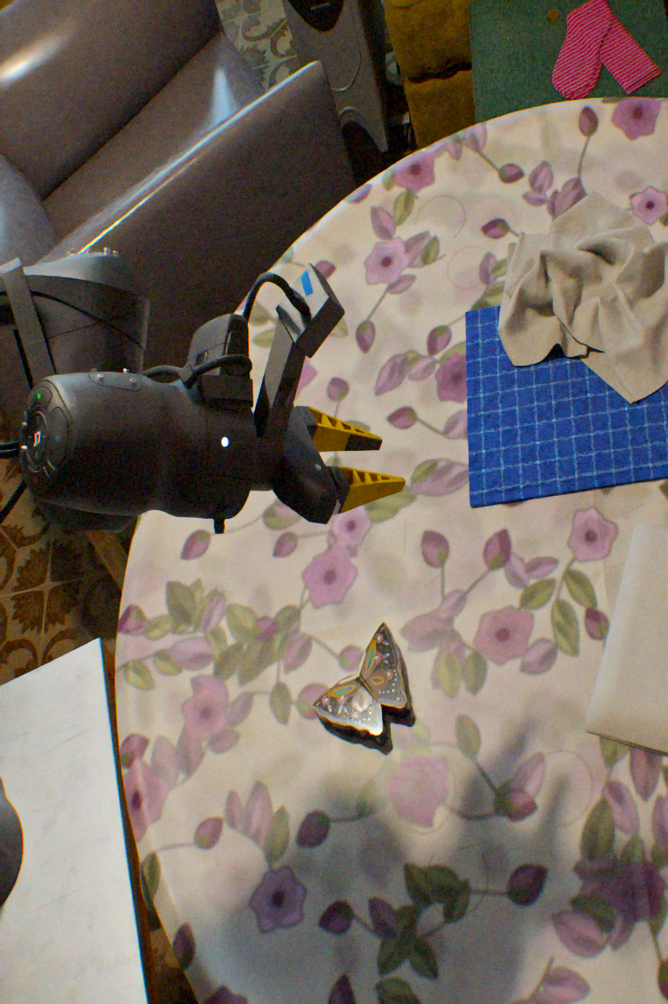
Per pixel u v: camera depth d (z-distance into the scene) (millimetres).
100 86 2207
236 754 1279
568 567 1295
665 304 1414
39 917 1363
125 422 855
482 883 1152
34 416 853
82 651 1530
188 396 905
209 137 1818
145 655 1358
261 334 1554
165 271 1860
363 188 1629
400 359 1484
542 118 1613
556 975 1092
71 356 921
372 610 1326
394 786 1222
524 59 2127
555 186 1563
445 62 2416
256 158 1851
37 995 1316
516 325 1440
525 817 1174
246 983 1151
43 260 1794
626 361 1380
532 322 1452
